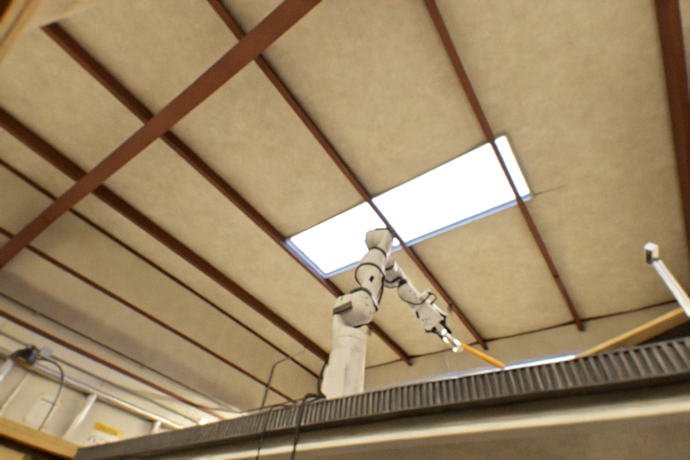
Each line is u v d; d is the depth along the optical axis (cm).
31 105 383.3
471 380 59.5
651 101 322.9
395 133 361.4
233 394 584.0
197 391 528.7
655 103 324.0
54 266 446.8
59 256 455.1
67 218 478.7
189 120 376.9
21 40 338.1
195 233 492.6
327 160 393.6
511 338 583.6
